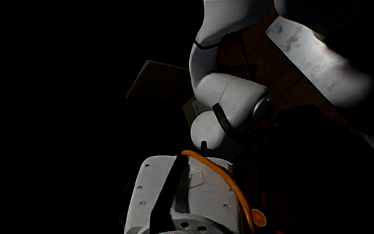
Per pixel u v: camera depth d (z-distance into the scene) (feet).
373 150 3.221
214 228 0.421
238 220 0.472
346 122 3.451
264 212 2.038
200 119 1.115
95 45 8.414
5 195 13.804
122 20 8.167
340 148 2.107
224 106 1.072
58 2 6.970
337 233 1.619
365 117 1.819
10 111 10.051
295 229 1.880
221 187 0.571
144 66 2.945
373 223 1.513
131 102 10.100
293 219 1.885
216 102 1.124
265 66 4.463
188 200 0.511
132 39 9.223
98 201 15.210
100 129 13.153
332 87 1.985
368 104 1.793
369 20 1.730
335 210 1.612
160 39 7.513
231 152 1.163
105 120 11.631
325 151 1.891
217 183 0.587
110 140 13.288
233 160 1.313
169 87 3.643
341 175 1.709
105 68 9.364
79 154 13.751
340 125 3.521
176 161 0.681
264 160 2.050
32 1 6.471
